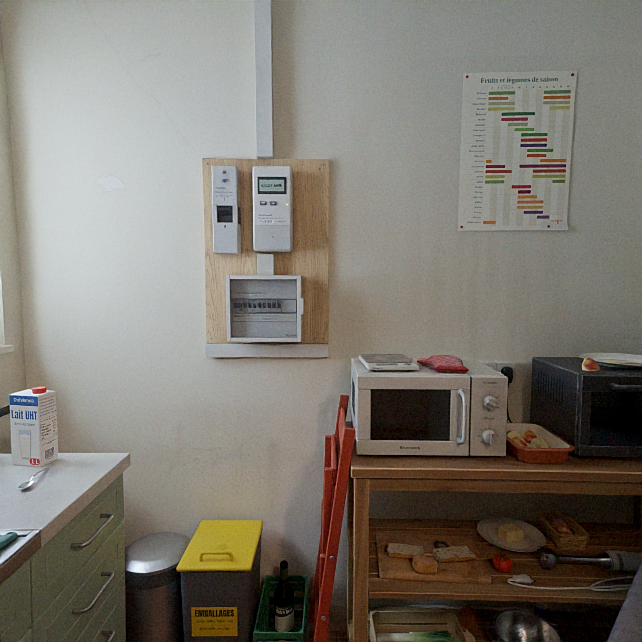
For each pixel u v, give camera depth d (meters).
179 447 1.809
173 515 1.833
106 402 1.796
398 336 1.766
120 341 1.775
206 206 1.713
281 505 1.826
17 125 1.710
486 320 1.758
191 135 1.708
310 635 1.830
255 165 1.699
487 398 1.356
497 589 1.393
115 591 1.285
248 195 1.709
